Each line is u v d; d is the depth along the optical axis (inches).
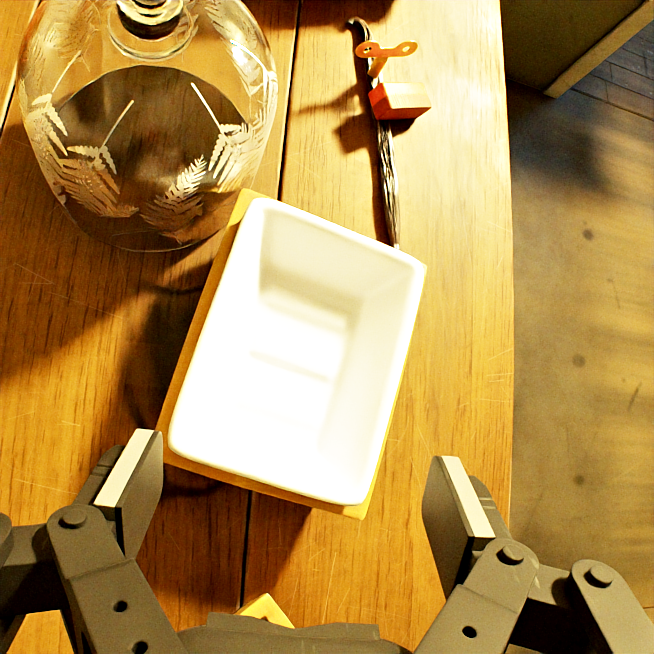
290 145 11.31
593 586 3.91
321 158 11.45
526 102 60.30
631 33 49.62
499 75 13.35
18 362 9.13
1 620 3.90
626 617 3.62
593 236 59.37
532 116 60.13
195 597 9.25
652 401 57.74
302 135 11.43
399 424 10.87
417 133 12.25
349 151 11.67
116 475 4.81
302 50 11.83
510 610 3.43
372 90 11.33
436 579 10.50
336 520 10.18
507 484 11.30
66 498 8.96
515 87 60.27
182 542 9.36
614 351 57.30
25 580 3.87
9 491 8.72
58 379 9.28
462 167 12.43
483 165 12.62
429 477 5.92
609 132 63.52
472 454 11.19
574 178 60.18
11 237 9.45
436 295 11.61
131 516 4.73
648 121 66.24
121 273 9.90
